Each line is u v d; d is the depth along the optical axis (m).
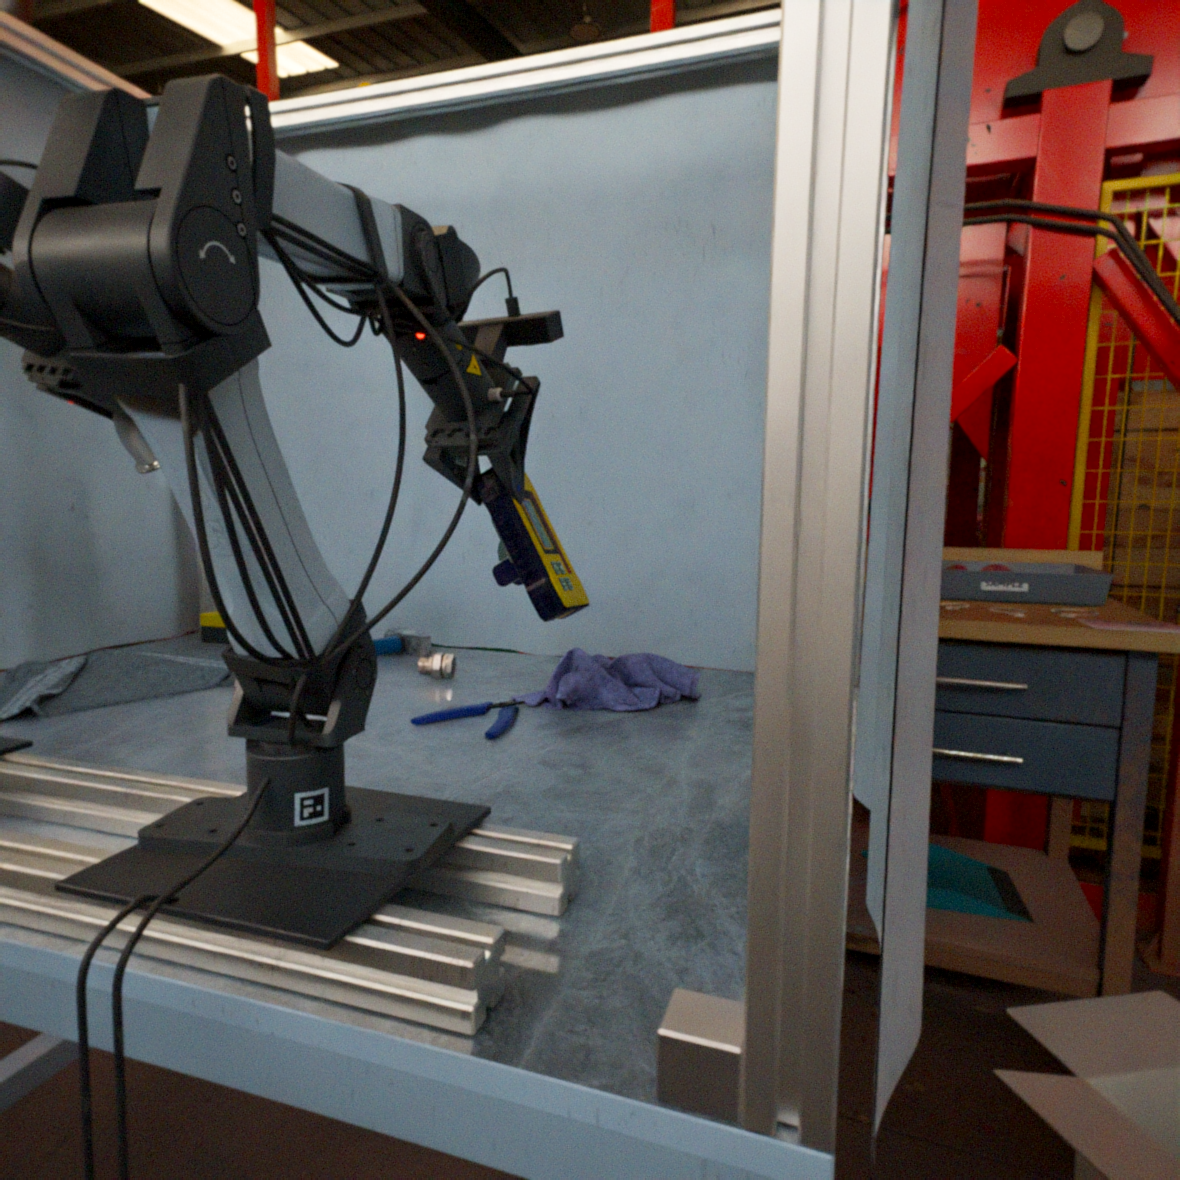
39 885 0.523
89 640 1.425
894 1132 1.449
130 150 0.422
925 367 0.332
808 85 0.311
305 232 0.473
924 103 0.459
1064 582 1.739
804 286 0.319
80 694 1.110
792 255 0.319
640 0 9.280
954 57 0.325
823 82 0.317
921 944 0.420
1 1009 0.544
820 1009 0.349
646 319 1.317
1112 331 2.206
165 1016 0.495
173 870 0.510
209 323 0.394
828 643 0.331
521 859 0.548
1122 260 1.996
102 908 0.517
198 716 1.021
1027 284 2.056
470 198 1.400
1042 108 2.008
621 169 1.305
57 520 1.349
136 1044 0.506
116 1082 0.418
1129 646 1.438
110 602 1.466
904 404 0.483
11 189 0.665
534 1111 0.415
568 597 0.796
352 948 0.445
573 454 1.380
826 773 0.337
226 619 0.412
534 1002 0.455
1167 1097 1.185
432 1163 1.363
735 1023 0.384
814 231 0.324
